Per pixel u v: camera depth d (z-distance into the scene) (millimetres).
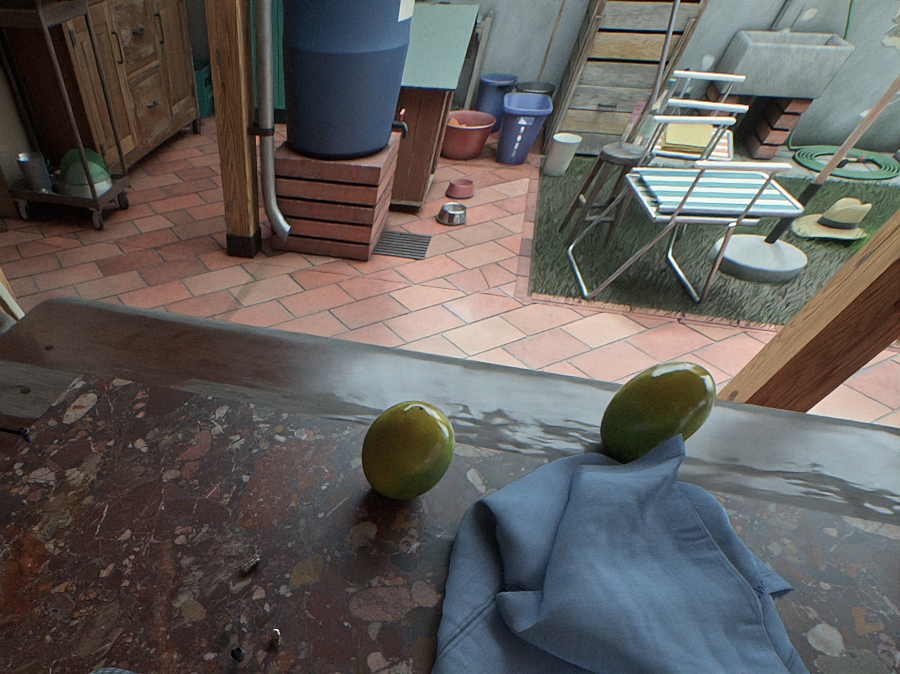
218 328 472
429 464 290
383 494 325
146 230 2458
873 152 2910
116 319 484
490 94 3025
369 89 1763
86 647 282
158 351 452
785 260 2046
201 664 275
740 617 265
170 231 2446
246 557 316
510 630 274
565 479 327
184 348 454
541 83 2951
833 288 913
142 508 341
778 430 379
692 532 297
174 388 420
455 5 2033
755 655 256
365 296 2063
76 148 2287
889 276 816
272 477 356
